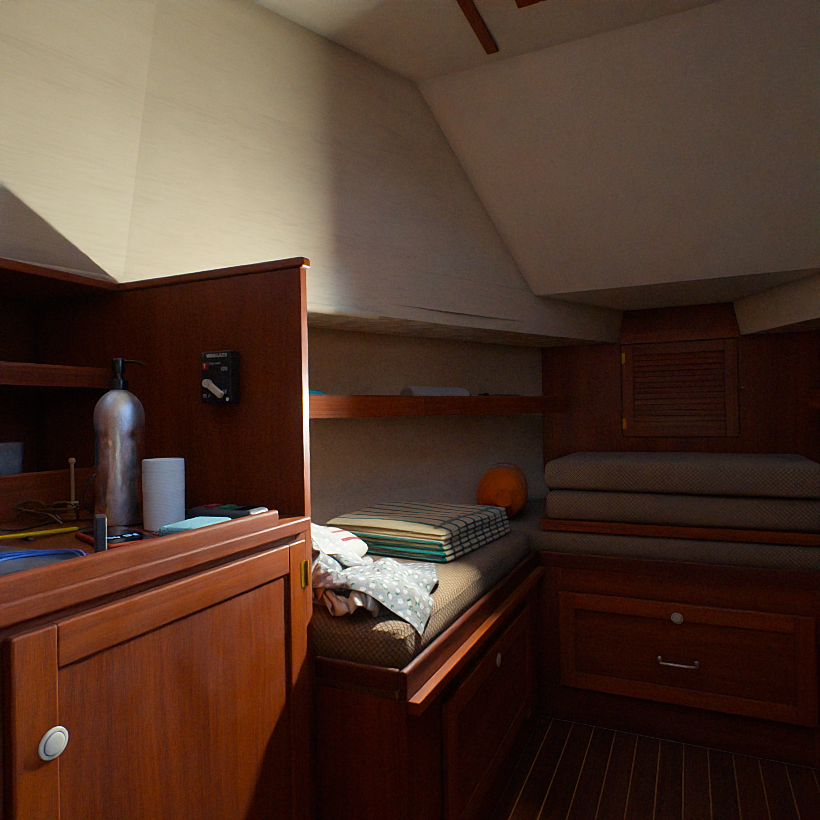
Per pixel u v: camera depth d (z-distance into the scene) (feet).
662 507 6.055
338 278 5.605
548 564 6.384
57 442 4.557
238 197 4.830
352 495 7.041
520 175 6.308
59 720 2.178
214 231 4.745
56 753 2.137
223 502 3.901
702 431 8.380
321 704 3.681
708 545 5.854
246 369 3.817
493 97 5.755
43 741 2.099
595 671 6.156
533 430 9.149
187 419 4.023
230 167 4.746
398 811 3.470
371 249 5.804
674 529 5.996
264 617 3.225
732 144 5.554
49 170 3.870
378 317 6.107
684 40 5.012
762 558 5.646
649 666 5.944
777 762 5.522
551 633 6.377
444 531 5.186
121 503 3.359
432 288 6.402
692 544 5.908
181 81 4.397
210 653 2.861
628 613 6.006
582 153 5.964
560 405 8.468
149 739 2.534
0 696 2.032
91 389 4.401
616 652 6.071
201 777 2.796
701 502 5.927
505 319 7.256
